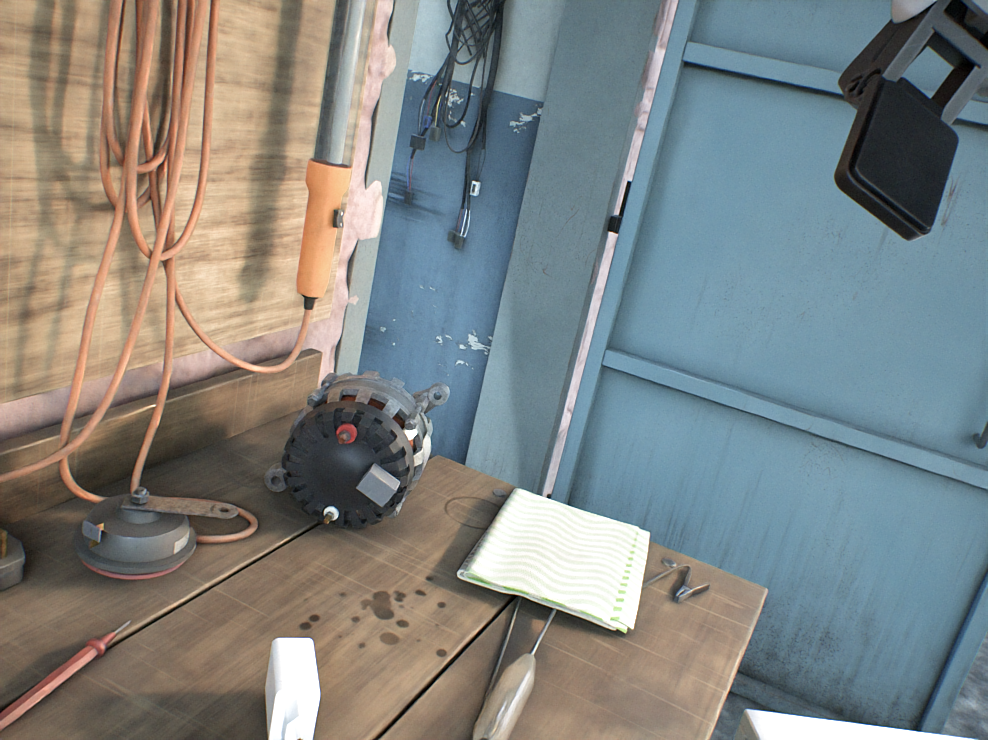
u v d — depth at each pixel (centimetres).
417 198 232.8
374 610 76.8
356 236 117.1
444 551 88.2
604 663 76.8
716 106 197.2
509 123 217.9
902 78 27.2
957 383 192.4
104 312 77.4
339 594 78.0
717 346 209.5
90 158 71.1
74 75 67.5
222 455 97.0
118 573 72.5
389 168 118.8
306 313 94.9
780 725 78.2
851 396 201.0
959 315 189.2
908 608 207.4
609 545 93.4
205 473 92.6
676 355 213.6
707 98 197.5
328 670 68.6
